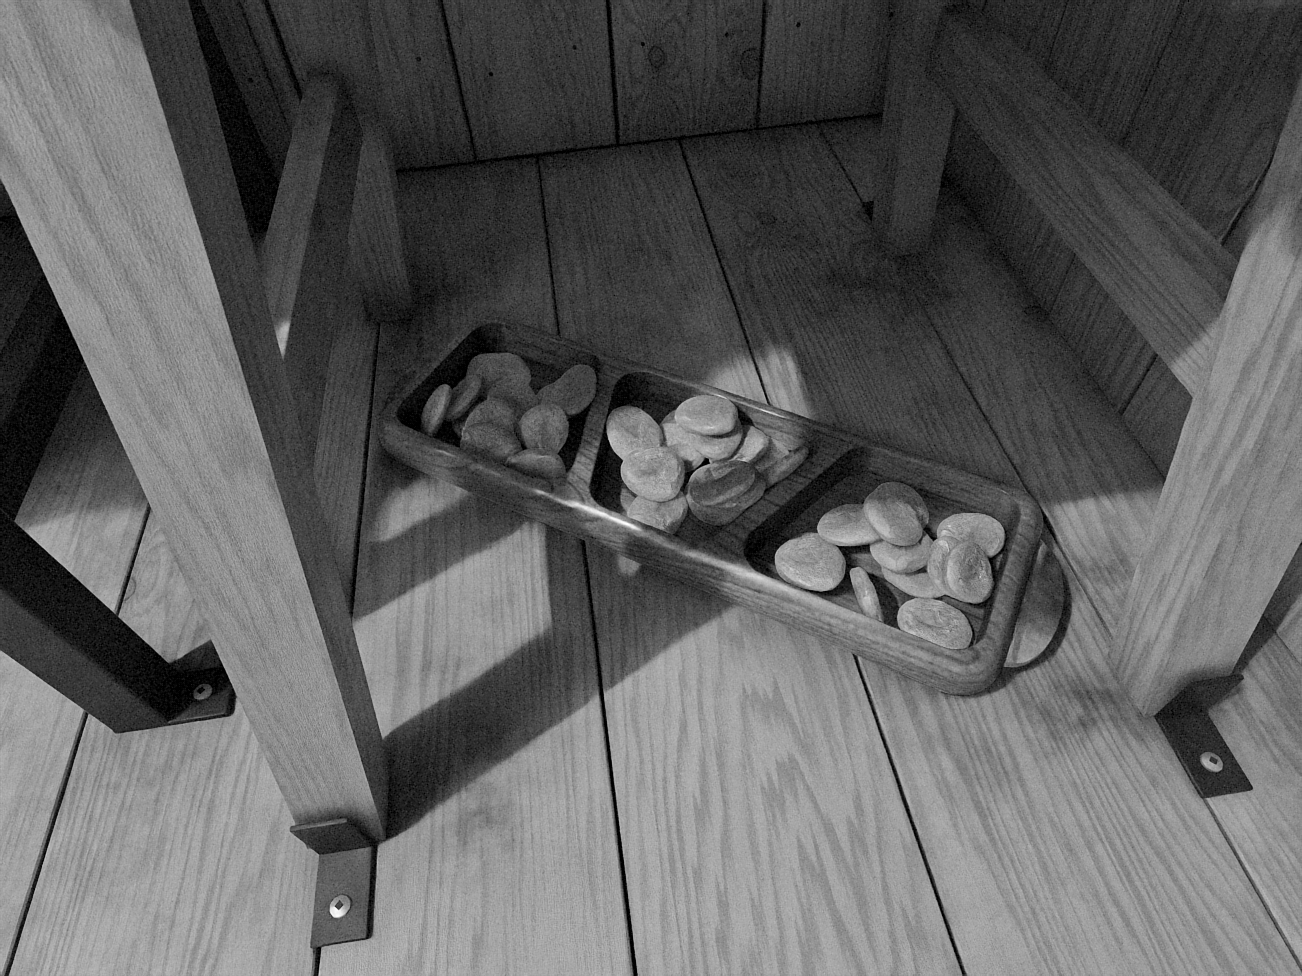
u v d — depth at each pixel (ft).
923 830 1.258
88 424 1.914
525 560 1.613
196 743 1.403
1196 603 1.139
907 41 1.681
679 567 1.476
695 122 2.590
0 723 1.444
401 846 1.280
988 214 2.201
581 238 2.296
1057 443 1.739
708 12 2.343
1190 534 1.105
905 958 1.152
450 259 2.263
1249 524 1.030
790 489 1.527
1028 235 2.026
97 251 0.607
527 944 1.186
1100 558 1.554
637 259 2.221
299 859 1.275
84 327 0.645
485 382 1.803
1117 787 1.286
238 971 1.181
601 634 1.500
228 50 2.241
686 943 1.176
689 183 2.450
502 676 1.456
